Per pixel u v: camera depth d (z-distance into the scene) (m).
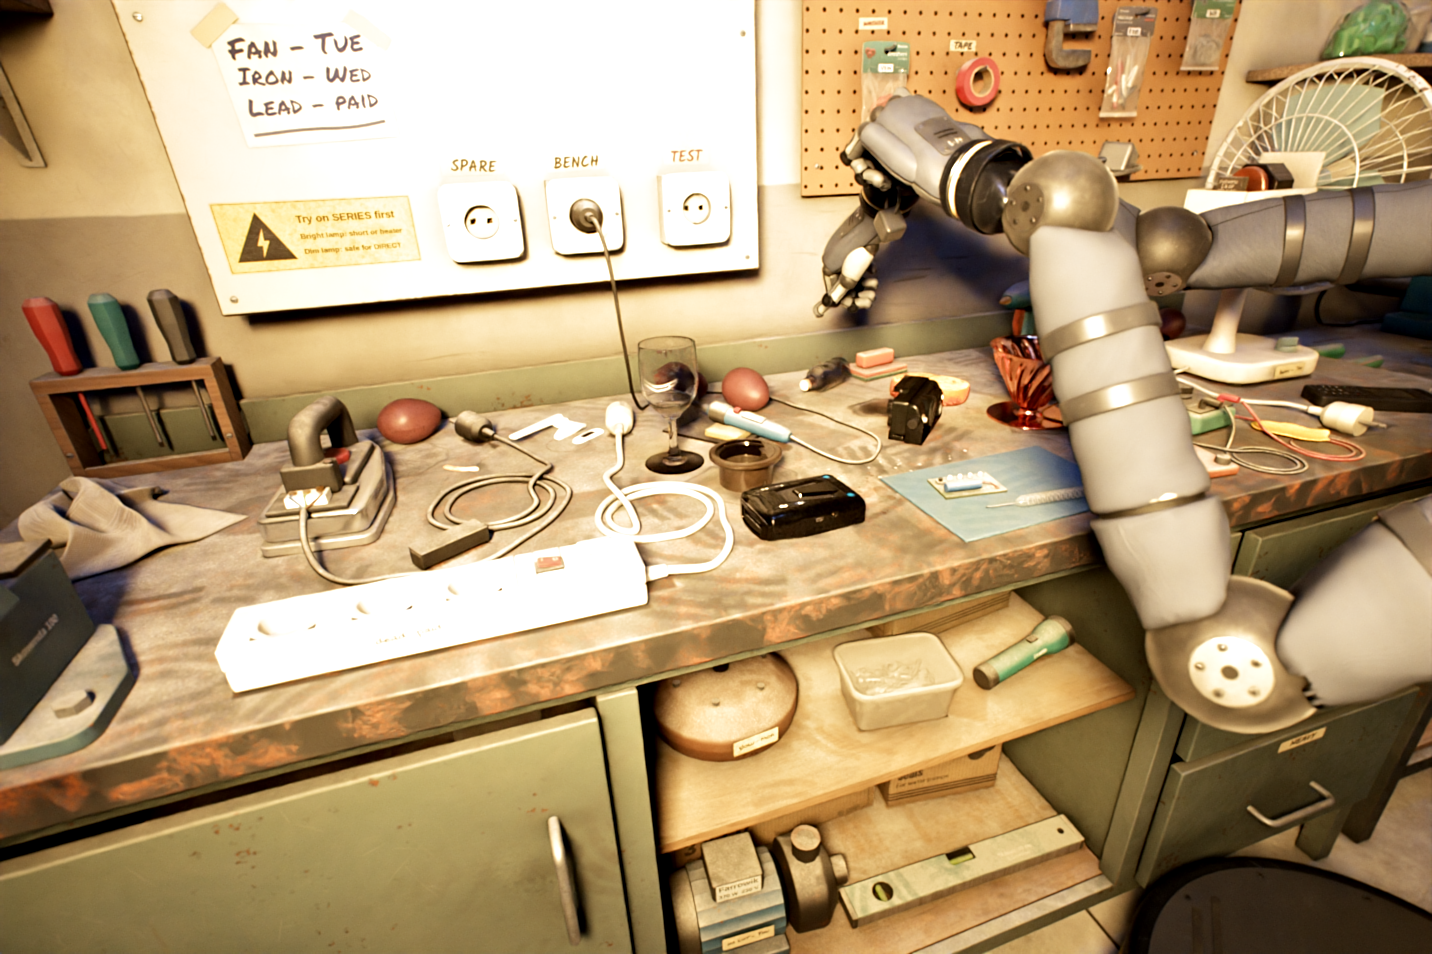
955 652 1.059
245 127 0.747
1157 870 1.040
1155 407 0.434
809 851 0.954
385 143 0.794
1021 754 1.247
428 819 0.564
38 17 0.748
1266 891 0.961
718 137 0.910
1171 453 0.431
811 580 0.614
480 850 0.595
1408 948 0.897
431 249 0.851
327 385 0.971
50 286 0.833
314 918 0.565
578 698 0.595
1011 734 0.916
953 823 1.166
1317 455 0.808
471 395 1.007
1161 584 0.429
